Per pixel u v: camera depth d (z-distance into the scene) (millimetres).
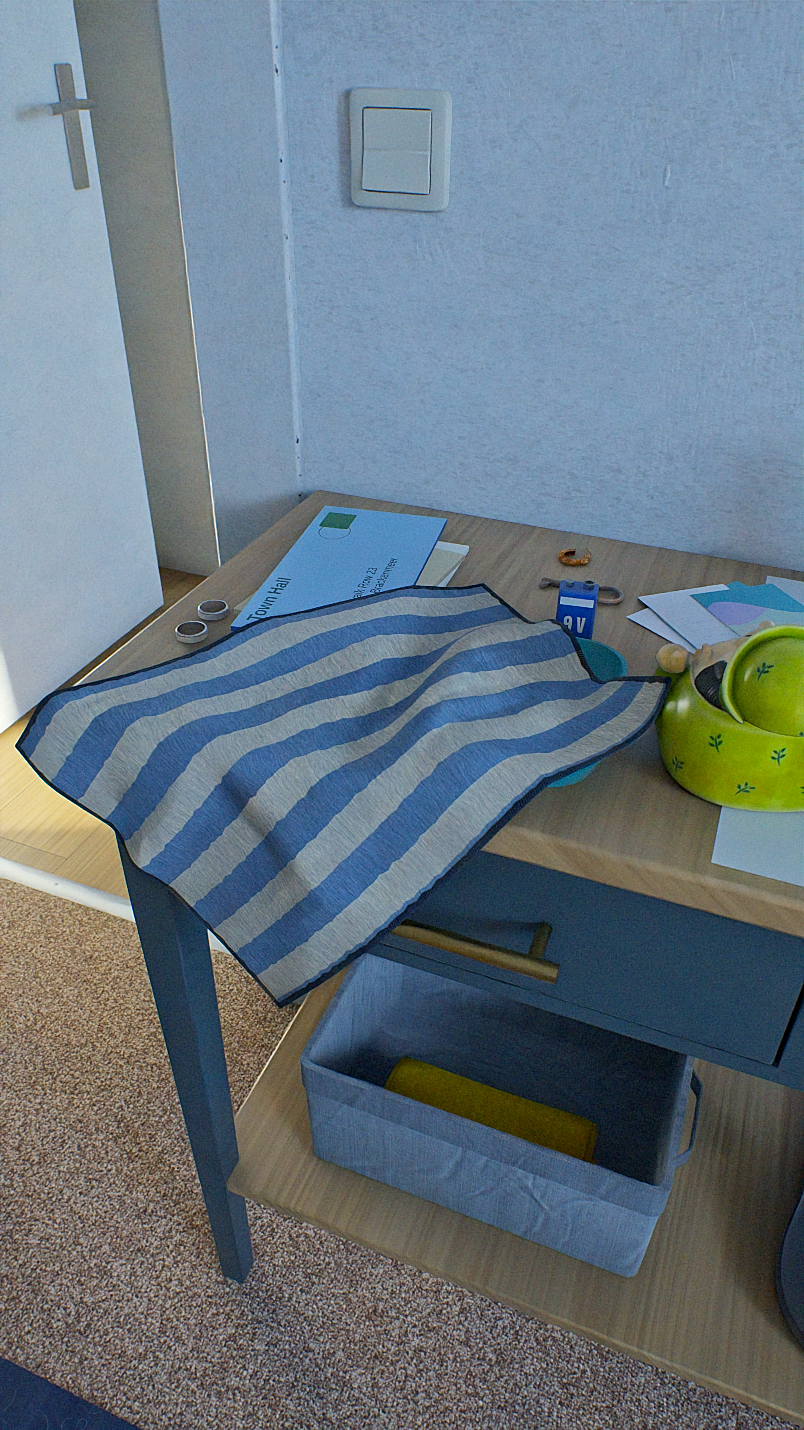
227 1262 1062
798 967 524
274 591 715
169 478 2367
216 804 599
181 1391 994
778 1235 918
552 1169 821
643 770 565
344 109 735
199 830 617
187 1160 1200
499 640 638
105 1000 1398
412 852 550
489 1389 1000
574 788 550
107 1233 1125
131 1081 1290
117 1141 1220
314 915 592
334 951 604
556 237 729
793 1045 559
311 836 570
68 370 1861
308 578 732
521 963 551
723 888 491
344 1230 919
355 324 825
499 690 602
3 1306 1058
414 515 831
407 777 542
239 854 613
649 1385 1004
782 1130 1008
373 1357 1023
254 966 664
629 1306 865
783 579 767
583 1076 1052
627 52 650
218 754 575
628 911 547
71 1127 1234
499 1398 993
